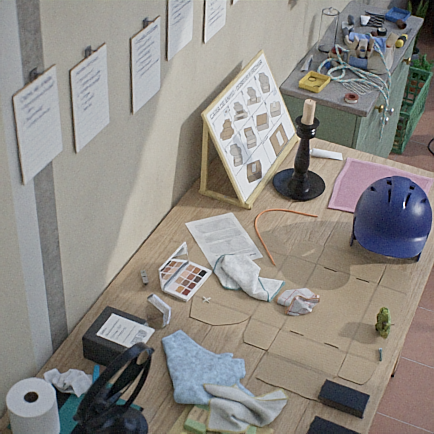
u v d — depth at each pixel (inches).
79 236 76.74
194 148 97.87
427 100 184.37
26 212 66.49
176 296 84.59
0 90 57.96
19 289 69.18
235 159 95.35
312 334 81.69
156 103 83.76
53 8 60.95
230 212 96.03
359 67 128.18
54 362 77.27
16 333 70.96
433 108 181.83
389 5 186.44
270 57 114.68
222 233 92.93
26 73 60.35
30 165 64.30
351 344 80.92
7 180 62.42
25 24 58.26
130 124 79.61
